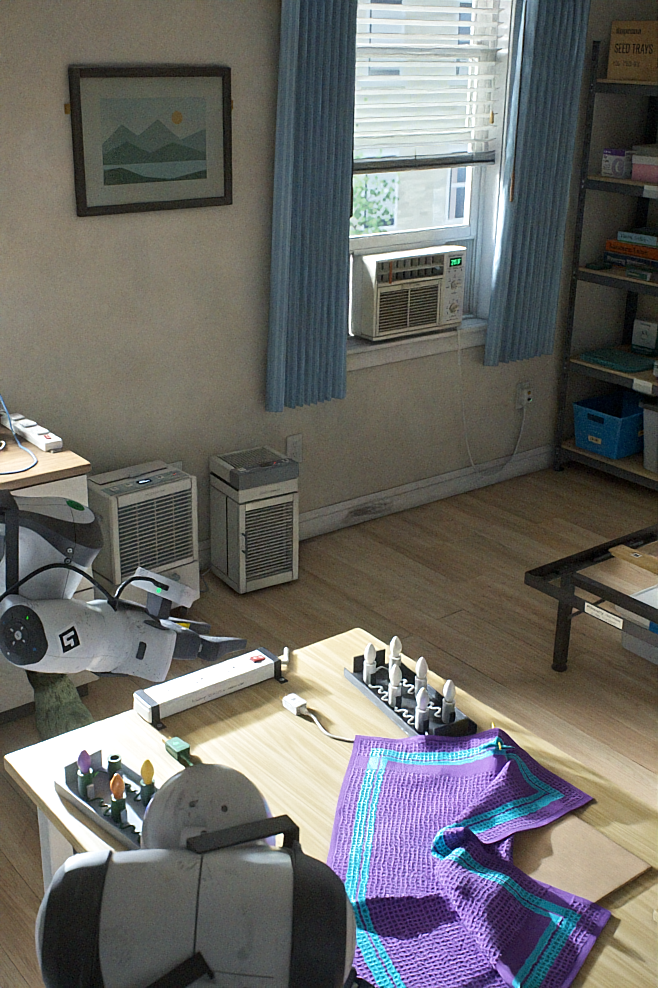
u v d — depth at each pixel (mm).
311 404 4378
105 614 1404
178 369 3965
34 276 3543
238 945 762
